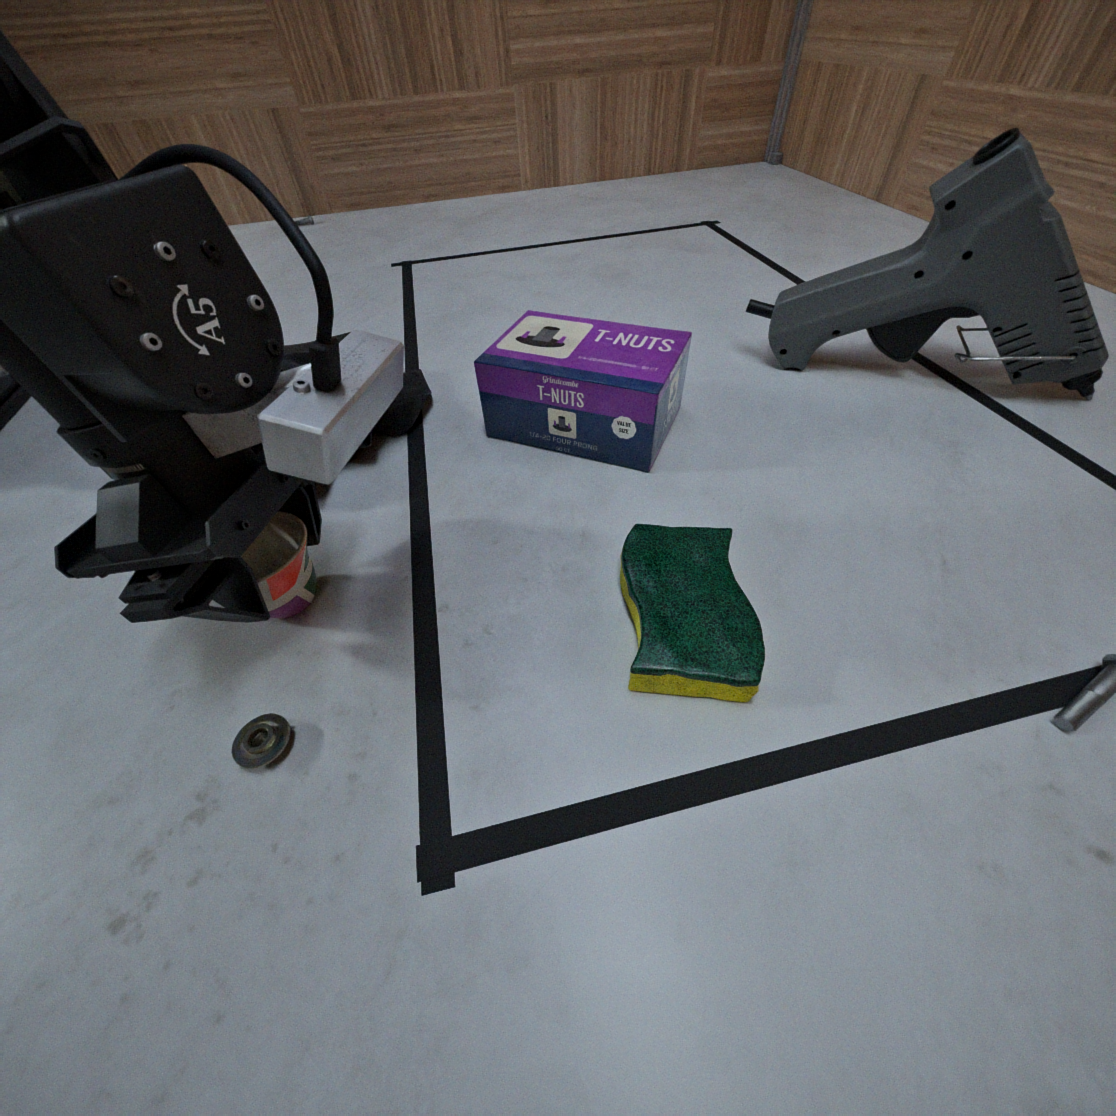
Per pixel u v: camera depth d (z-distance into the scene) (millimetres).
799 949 197
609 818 231
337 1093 177
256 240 853
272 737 253
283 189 903
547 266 706
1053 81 577
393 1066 181
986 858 214
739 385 474
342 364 213
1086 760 238
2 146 167
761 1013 186
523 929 206
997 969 191
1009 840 218
